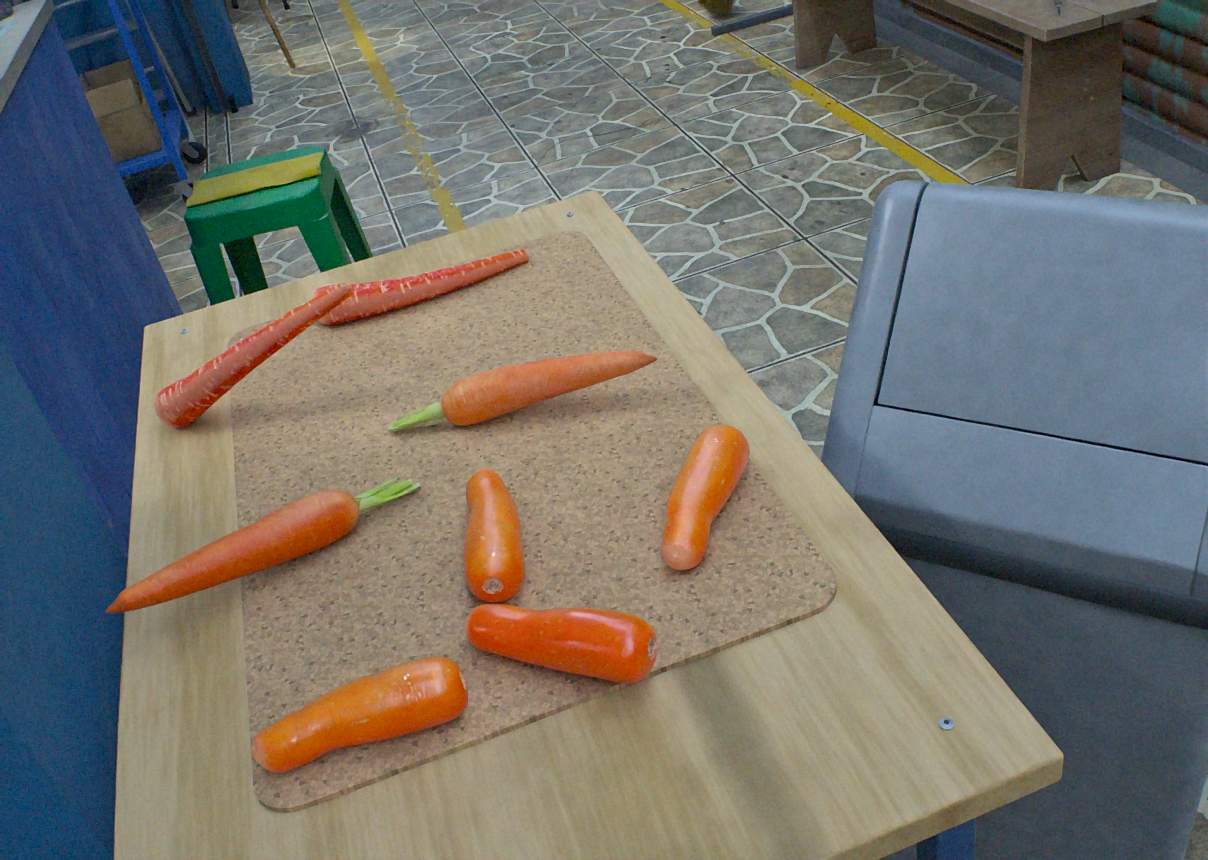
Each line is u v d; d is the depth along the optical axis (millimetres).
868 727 582
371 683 613
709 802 563
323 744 611
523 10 4723
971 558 912
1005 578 907
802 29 3526
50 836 650
